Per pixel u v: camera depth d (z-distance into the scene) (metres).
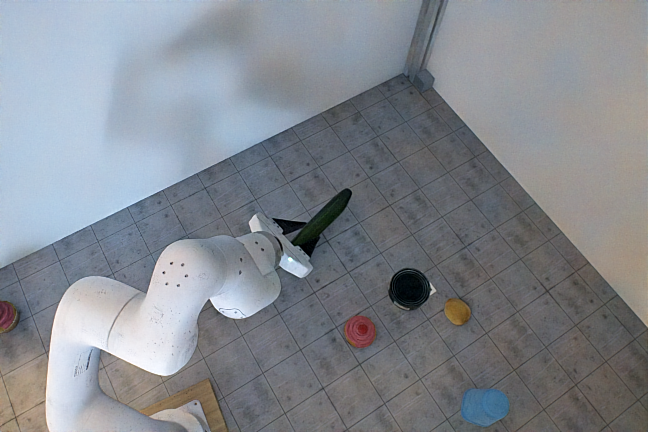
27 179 0.877
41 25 0.666
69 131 0.842
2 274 1.033
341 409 0.939
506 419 0.941
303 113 1.201
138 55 0.793
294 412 0.934
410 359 0.984
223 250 0.628
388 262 1.073
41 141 0.826
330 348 0.988
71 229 1.065
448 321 1.020
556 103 0.955
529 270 1.075
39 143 0.827
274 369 0.967
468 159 1.196
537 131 1.035
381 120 1.238
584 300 1.050
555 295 1.052
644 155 0.841
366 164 1.180
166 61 0.835
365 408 0.941
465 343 1.002
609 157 0.907
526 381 0.973
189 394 0.934
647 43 0.746
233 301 0.674
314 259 1.070
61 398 0.630
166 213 1.107
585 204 1.015
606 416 0.949
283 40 0.952
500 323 1.022
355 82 1.217
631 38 0.764
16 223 0.954
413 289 1.017
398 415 0.938
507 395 0.960
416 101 1.268
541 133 1.028
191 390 0.937
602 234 1.013
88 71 0.766
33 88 0.736
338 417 0.933
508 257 1.087
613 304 1.048
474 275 1.066
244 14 0.846
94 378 0.672
